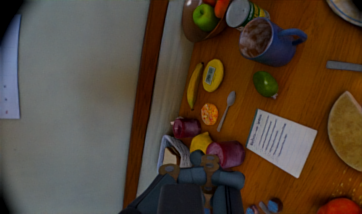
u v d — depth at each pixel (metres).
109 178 0.721
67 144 0.581
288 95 0.367
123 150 0.703
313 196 0.317
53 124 0.534
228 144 0.450
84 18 0.466
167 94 0.702
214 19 0.510
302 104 0.342
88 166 0.653
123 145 0.694
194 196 0.056
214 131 0.565
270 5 0.395
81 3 0.446
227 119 0.517
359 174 0.253
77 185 0.658
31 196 0.575
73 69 0.505
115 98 0.606
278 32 0.299
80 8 0.450
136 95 0.627
